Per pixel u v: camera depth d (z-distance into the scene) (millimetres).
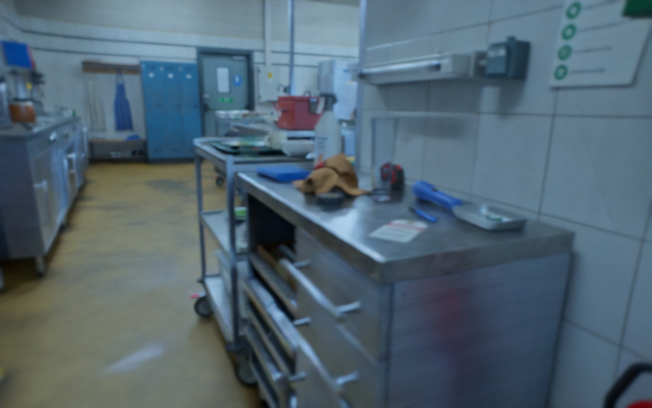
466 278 718
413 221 858
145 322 2218
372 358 703
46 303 2407
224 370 1831
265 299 1348
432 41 1156
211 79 8534
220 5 8191
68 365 1847
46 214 2899
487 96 1000
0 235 2601
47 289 2585
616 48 737
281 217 1510
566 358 874
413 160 1276
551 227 833
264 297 1362
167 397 1657
